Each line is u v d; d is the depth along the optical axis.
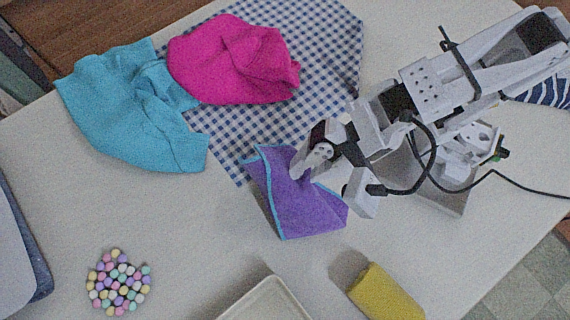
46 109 0.550
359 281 0.413
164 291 0.455
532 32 0.293
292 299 0.434
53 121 0.542
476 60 0.326
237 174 0.513
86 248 0.474
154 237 0.480
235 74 0.554
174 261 0.469
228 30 0.591
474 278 0.464
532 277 1.301
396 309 0.399
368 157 0.355
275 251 0.475
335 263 0.470
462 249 0.477
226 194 0.503
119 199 0.499
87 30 1.699
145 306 0.448
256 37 0.583
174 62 0.541
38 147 0.526
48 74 1.607
